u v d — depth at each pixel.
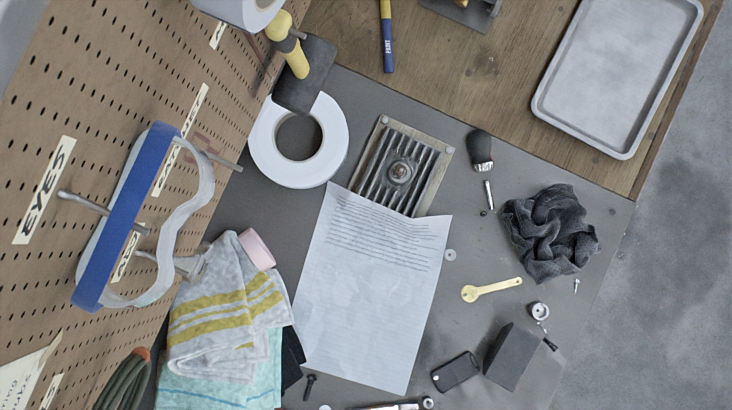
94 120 0.737
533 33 1.584
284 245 1.565
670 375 2.442
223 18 0.762
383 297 1.559
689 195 2.468
